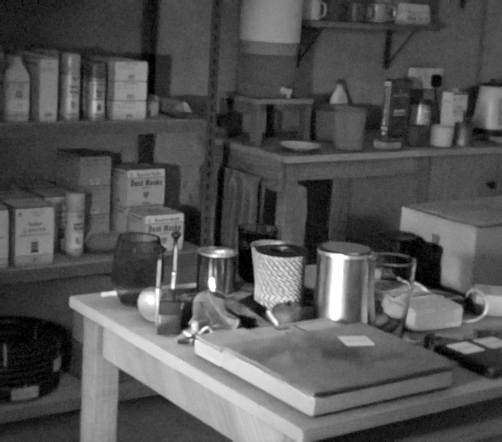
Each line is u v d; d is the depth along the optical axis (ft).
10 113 10.780
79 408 11.787
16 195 11.624
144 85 11.585
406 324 6.331
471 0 16.068
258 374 5.200
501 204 7.718
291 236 12.679
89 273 11.535
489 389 5.461
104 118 11.564
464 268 7.054
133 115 11.575
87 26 12.598
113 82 11.396
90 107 11.300
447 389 5.398
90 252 11.932
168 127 11.749
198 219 13.501
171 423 12.049
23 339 12.337
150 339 5.882
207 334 5.669
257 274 6.398
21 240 11.123
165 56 13.269
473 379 5.565
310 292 6.899
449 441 5.512
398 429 5.277
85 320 6.591
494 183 14.411
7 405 11.403
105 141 13.019
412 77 15.552
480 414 5.612
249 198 12.641
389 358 5.368
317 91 14.731
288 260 6.292
